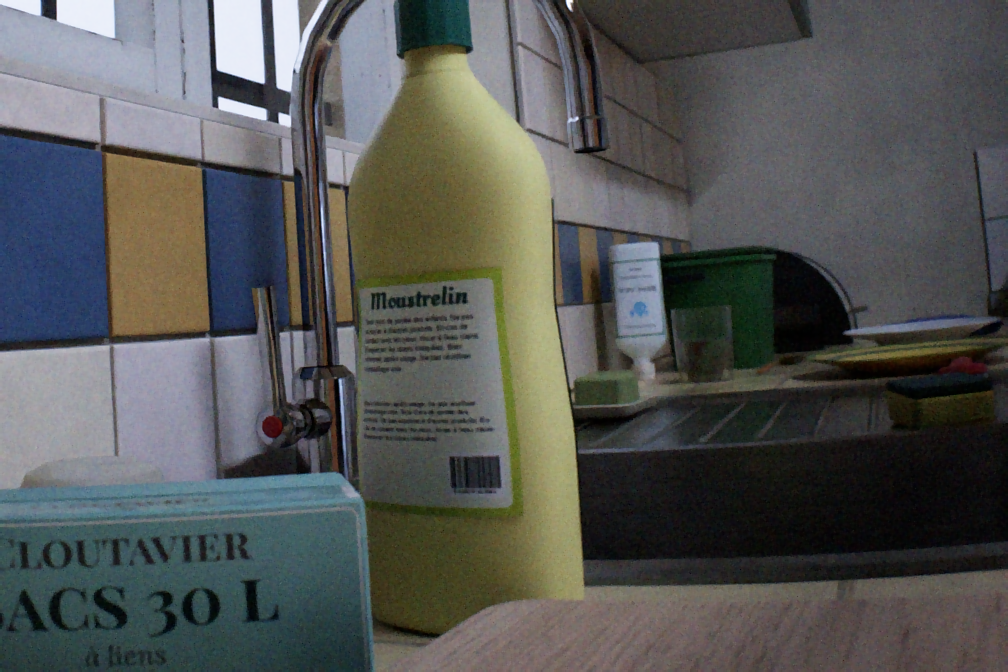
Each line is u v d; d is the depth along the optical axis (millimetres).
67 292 628
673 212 2354
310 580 350
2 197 591
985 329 1749
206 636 345
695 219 2538
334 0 803
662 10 1846
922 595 383
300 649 346
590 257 1675
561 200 1565
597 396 1162
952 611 296
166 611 345
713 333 1660
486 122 431
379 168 448
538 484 400
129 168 695
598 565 491
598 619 343
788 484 815
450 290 421
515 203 419
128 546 348
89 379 633
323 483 388
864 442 797
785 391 1197
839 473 801
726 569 450
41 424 593
